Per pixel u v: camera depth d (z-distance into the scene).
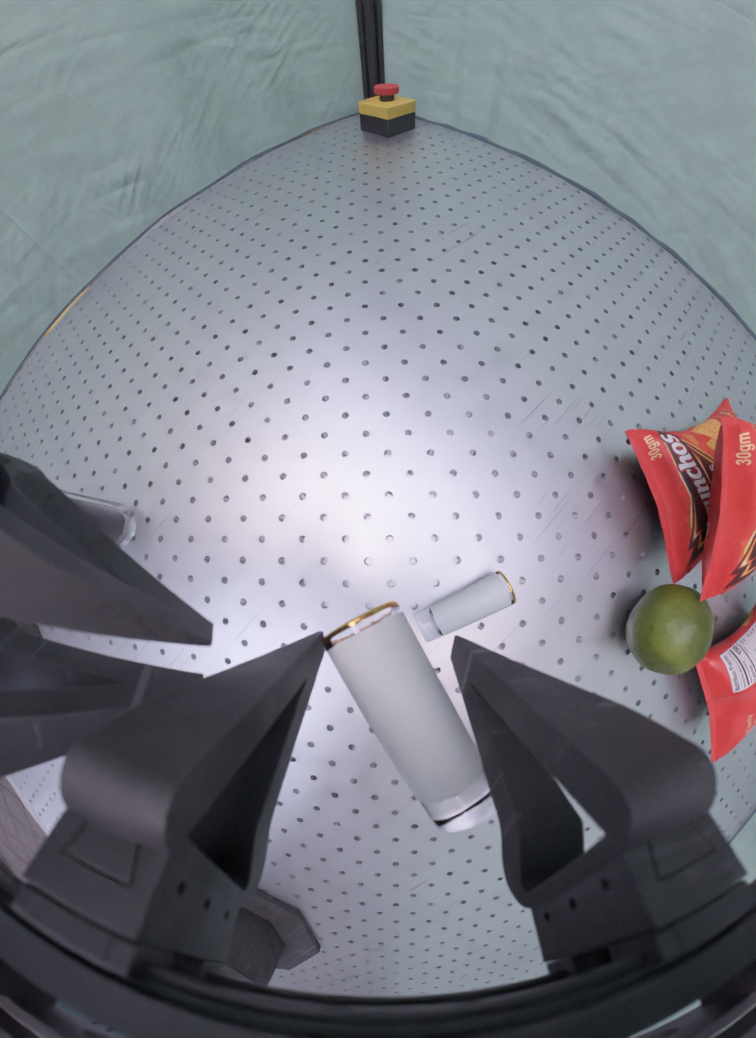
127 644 0.247
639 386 0.253
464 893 0.204
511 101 0.224
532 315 0.265
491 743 0.068
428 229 0.283
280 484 0.256
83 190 0.197
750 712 0.160
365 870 0.213
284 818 0.223
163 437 0.267
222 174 0.314
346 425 0.259
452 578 0.242
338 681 0.237
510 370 0.259
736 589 0.225
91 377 0.283
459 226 0.283
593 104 0.168
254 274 0.285
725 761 0.202
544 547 0.241
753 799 0.187
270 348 0.272
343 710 0.234
